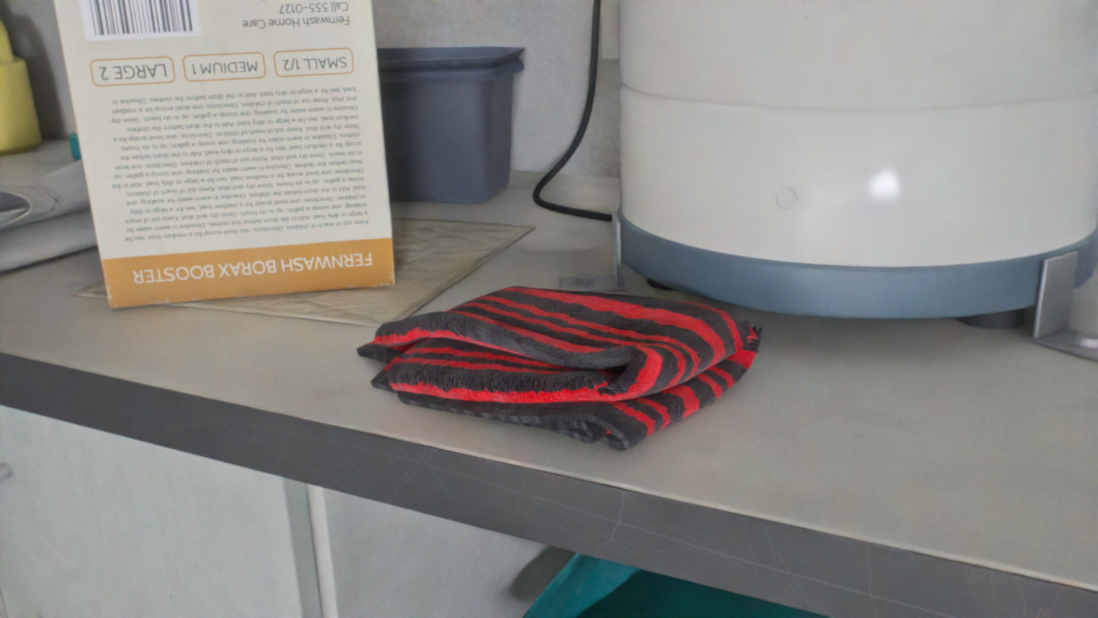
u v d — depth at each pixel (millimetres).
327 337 642
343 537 627
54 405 626
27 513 725
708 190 598
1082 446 469
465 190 980
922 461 460
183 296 713
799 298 582
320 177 702
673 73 598
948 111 538
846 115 544
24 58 1470
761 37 550
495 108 970
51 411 629
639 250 665
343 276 728
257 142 687
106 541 689
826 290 575
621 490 447
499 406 508
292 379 578
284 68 675
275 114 684
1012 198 559
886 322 634
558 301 587
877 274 565
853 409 515
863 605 409
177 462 627
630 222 680
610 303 572
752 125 567
